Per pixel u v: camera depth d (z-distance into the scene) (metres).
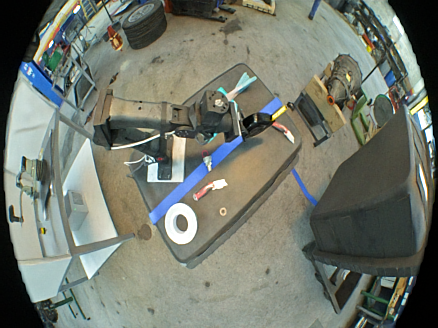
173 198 0.636
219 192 0.645
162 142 0.521
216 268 1.208
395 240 0.140
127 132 0.365
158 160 0.547
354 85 0.862
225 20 1.703
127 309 1.070
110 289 1.102
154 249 1.227
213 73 1.543
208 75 1.537
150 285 1.156
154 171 0.641
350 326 0.846
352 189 0.507
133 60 1.630
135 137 0.397
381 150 0.344
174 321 1.085
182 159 0.651
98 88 1.574
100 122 0.227
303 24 1.868
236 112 0.437
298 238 1.245
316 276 1.119
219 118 0.355
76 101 1.410
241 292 1.163
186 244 0.605
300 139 0.690
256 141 0.684
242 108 0.713
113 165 1.362
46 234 0.375
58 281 0.287
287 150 0.678
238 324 1.089
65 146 1.418
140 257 1.206
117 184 1.327
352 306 0.973
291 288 1.152
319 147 1.404
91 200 1.061
